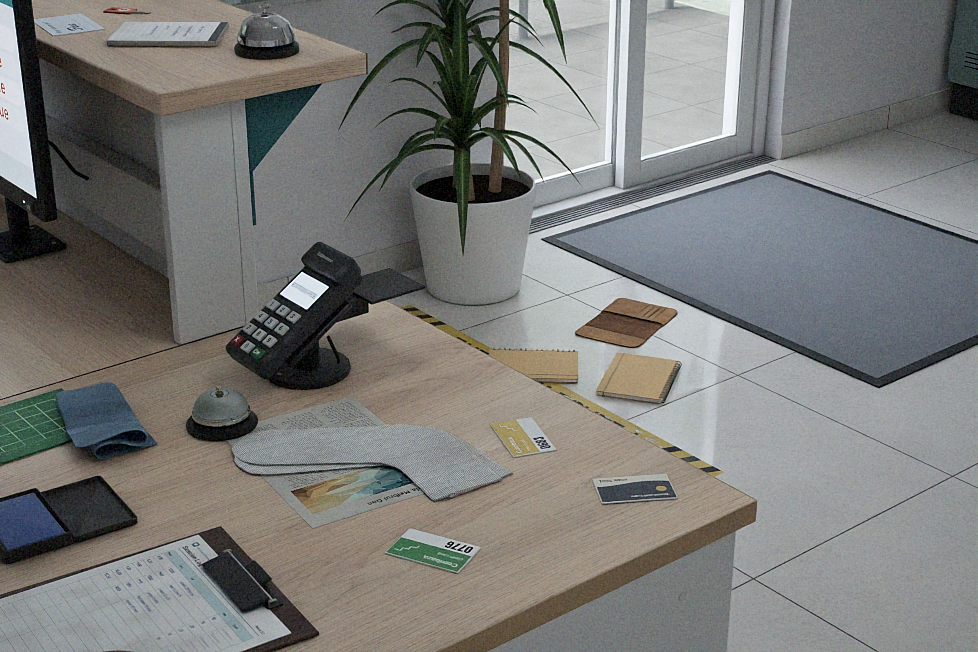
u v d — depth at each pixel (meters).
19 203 2.192
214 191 2.058
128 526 1.689
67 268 2.344
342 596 1.572
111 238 2.439
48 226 2.501
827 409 3.534
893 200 4.768
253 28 2.079
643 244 4.424
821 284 4.166
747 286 4.154
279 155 3.889
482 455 1.826
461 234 3.699
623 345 3.827
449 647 1.499
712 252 4.370
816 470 3.286
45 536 1.646
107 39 2.178
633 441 1.863
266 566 1.621
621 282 4.191
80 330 2.145
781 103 5.046
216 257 2.093
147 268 2.344
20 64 2.058
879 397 3.587
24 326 2.156
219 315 2.126
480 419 1.913
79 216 2.516
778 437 3.415
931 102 5.535
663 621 1.706
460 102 3.834
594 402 3.563
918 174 4.985
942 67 5.526
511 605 1.559
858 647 2.730
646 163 4.837
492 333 3.898
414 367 2.043
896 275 4.223
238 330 2.145
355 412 1.928
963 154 5.166
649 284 4.166
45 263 2.361
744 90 5.014
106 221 2.437
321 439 1.854
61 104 2.456
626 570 1.634
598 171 4.785
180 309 2.084
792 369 3.718
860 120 5.311
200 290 2.094
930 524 3.094
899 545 3.025
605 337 3.868
